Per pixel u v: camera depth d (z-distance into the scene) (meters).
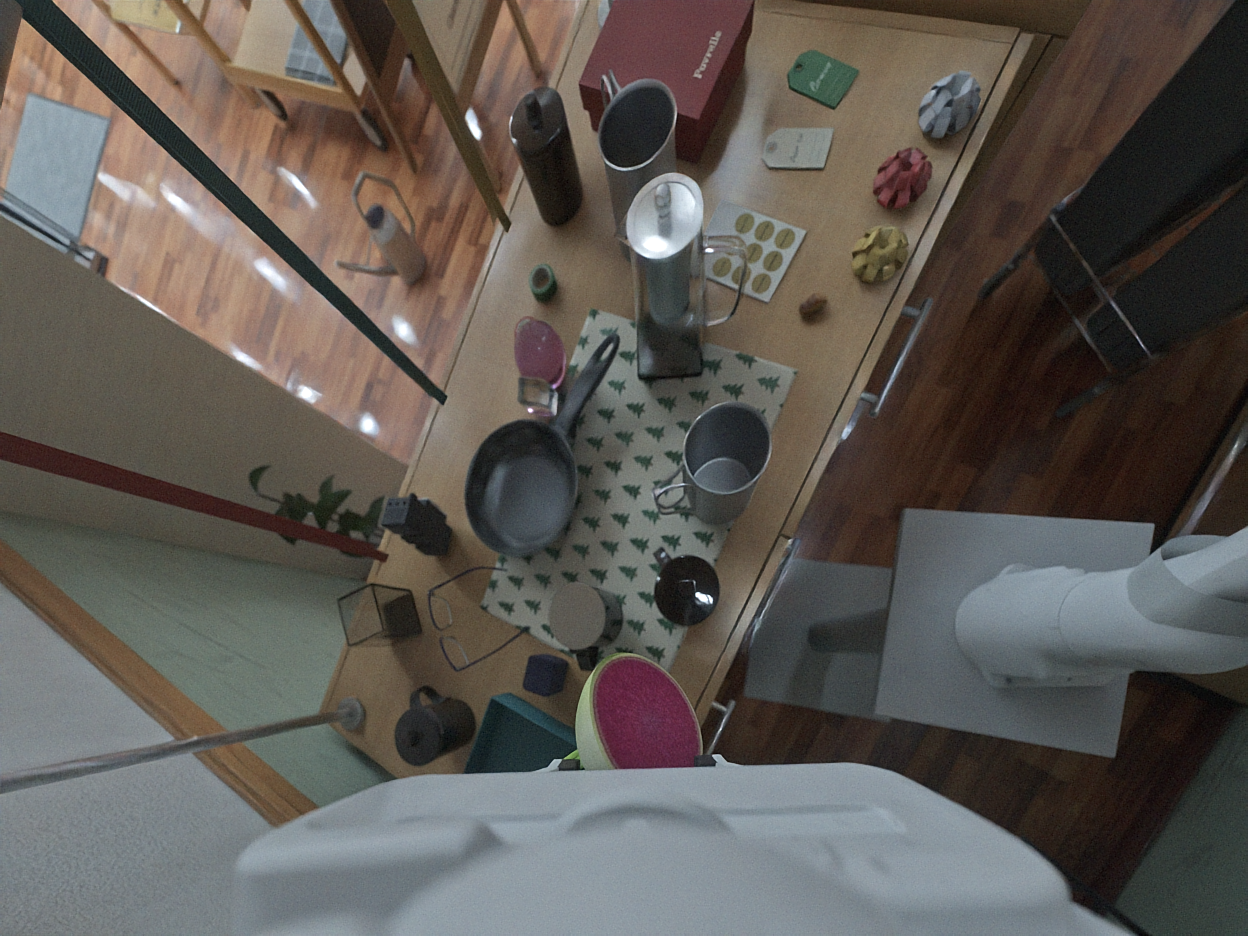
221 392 1.027
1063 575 0.435
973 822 0.082
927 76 0.428
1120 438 1.080
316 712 0.705
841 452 1.255
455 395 0.578
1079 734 0.505
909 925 0.060
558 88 0.538
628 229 0.357
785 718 1.295
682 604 0.406
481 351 0.567
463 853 0.063
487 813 0.097
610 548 0.517
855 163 0.445
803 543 1.283
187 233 2.026
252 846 0.070
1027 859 0.069
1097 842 1.091
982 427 1.160
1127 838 1.062
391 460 1.560
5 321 0.722
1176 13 1.053
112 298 0.816
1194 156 0.738
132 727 0.497
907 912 0.060
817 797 0.100
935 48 0.426
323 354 1.796
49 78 2.331
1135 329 0.919
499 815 0.097
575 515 0.529
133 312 0.847
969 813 0.088
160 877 0.368
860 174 0.444
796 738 1.287
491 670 0.562
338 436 1.339
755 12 0.473
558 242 0.537
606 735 0.158
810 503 1.278
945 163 0.423
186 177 2.029
